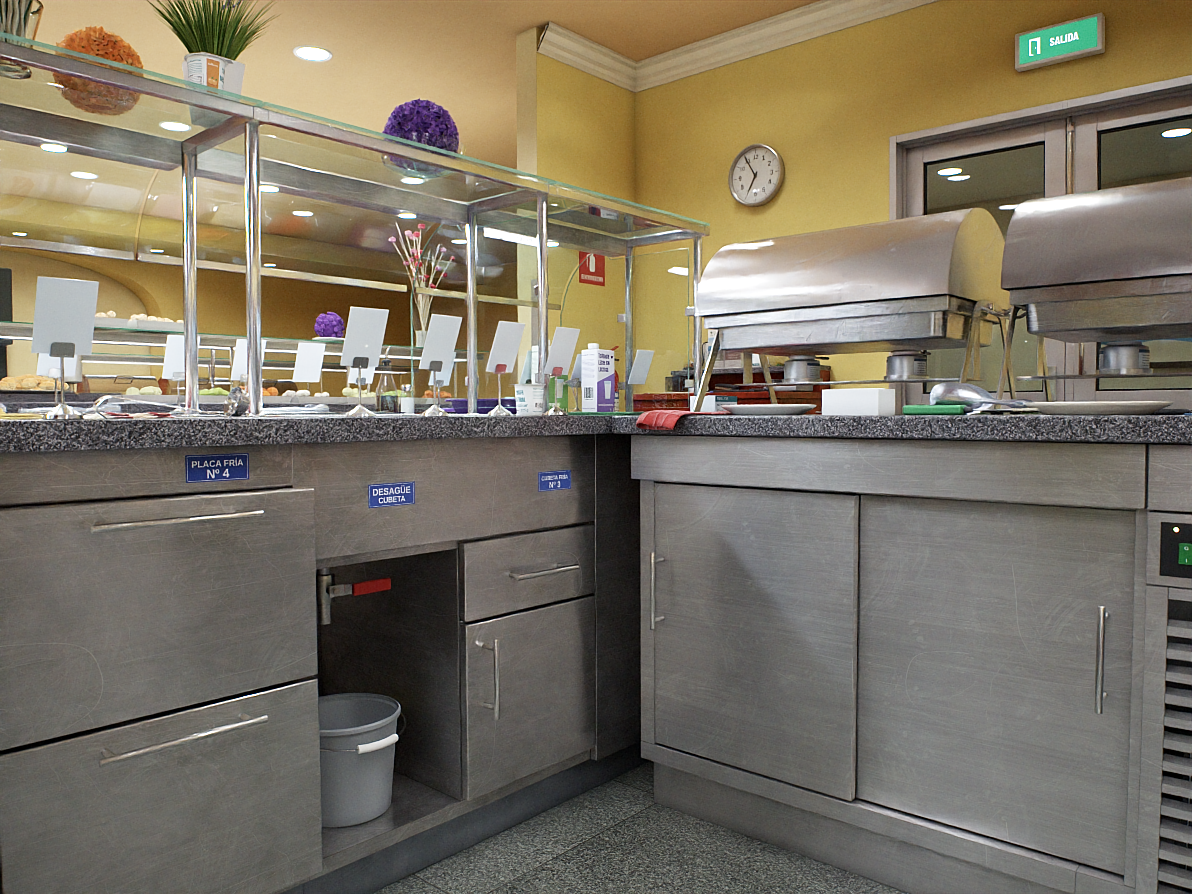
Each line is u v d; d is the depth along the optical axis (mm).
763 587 1781
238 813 1353
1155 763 1294
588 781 2103
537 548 1871
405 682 1862
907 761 1613
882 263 1791
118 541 1215
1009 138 3846
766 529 1772
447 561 1756
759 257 2020
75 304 1174
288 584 1411
